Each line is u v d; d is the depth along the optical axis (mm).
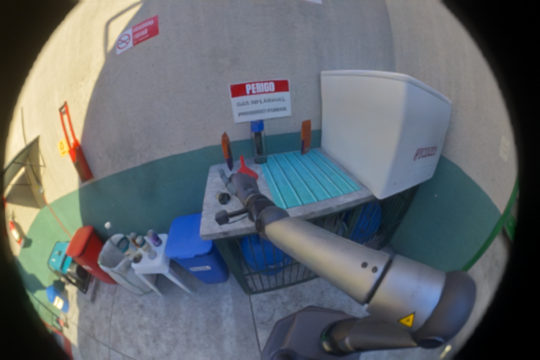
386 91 347
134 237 816
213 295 1009
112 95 520
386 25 471
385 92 353
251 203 359
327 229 922
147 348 537
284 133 871
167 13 363
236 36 535
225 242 554
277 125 838
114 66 431
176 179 896
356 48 611
